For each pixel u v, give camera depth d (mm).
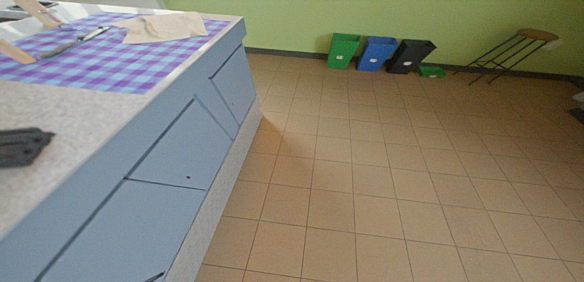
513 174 1186
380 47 1657
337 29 1746
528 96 1781
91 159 271
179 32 561
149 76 403
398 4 1476
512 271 840
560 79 1986
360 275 809
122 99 350
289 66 1992
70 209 257
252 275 795
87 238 307
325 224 943
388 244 894
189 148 549
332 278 799
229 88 744
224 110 738
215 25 616
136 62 440
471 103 1673
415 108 1595
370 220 964
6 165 239
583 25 1460
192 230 671
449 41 1726
